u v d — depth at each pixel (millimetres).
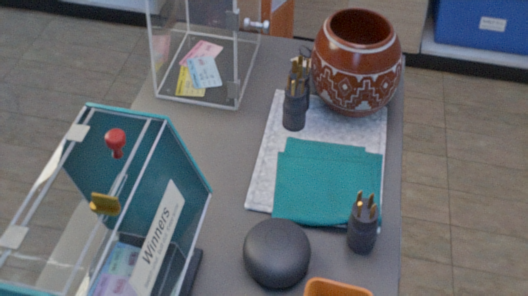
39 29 3036
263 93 1146
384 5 2669
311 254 879
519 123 2604
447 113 2641
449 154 2454
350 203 939
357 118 1093
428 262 2065
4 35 2989
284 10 2277
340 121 1086
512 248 2117
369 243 866
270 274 813
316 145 1036
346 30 1129
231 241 892
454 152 2463
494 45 2749
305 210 925
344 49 999
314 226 916
